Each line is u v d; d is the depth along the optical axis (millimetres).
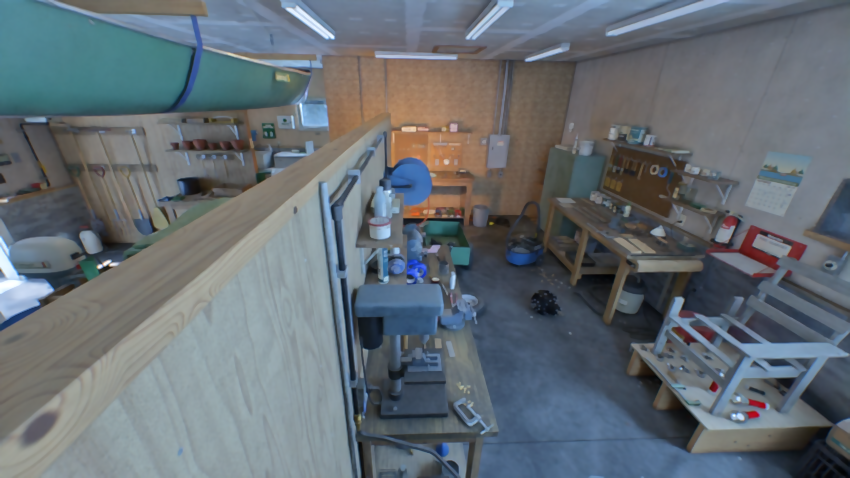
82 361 223
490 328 3200
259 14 2586
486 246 4985
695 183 3079
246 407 434
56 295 2311
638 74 3840
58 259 2317
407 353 1441
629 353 2916
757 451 2113
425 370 1343
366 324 1223
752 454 2094
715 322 2375
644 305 3611
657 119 3547
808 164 2208
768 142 2455
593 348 2967
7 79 1104
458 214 5811
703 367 2109
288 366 587
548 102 5494
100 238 4801
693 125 3100
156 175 4455
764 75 2482
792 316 2278
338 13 2507
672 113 3346
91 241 4474
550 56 4705
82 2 1574
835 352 1801
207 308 350
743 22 2542
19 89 1144
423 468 1815
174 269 342
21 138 3845
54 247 2310
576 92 5255
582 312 3470
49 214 4119
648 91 3680
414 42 3738
